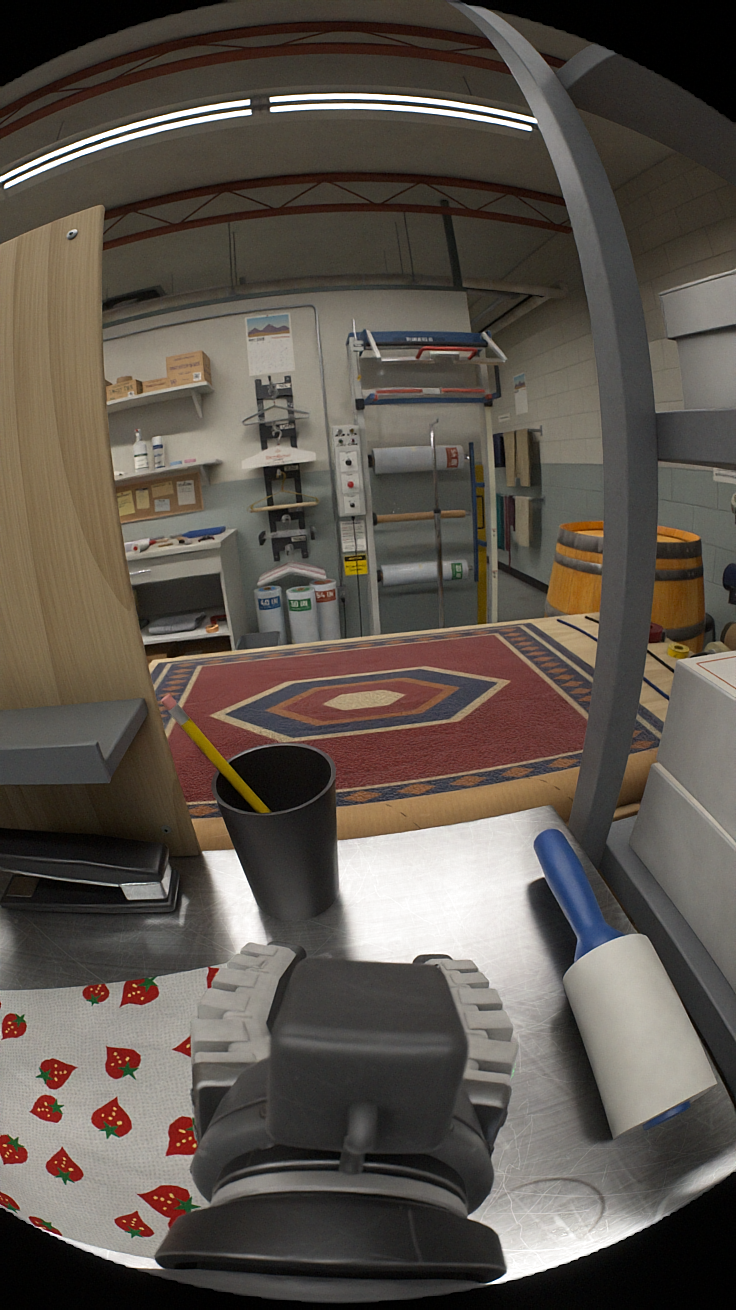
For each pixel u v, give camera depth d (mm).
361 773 630
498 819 356
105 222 1999
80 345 218
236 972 113
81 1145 114
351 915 283
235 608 2711
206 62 611
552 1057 166
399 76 955
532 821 347
